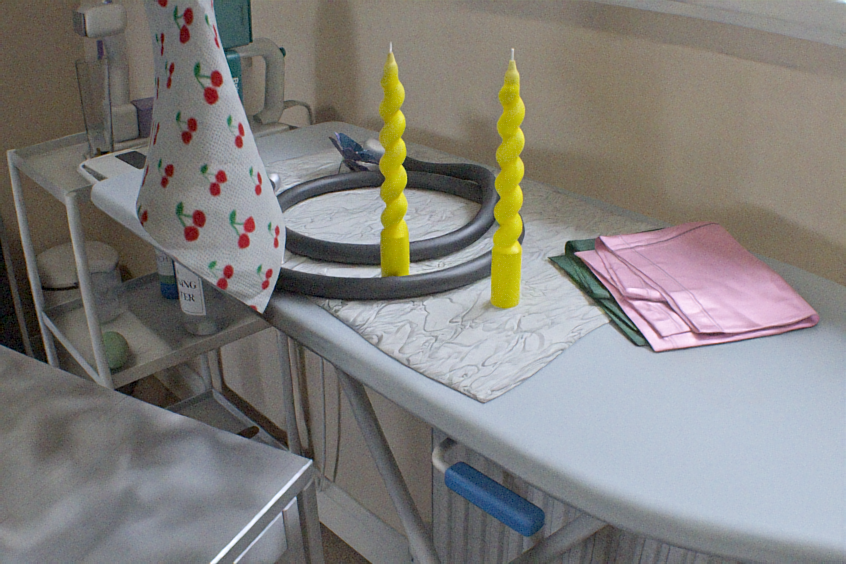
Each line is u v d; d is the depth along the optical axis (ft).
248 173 1.819
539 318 1.985
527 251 2.352
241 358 5.680
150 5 1.781
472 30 3.196
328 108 4.058
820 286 2.136
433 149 3.271
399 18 3.485
